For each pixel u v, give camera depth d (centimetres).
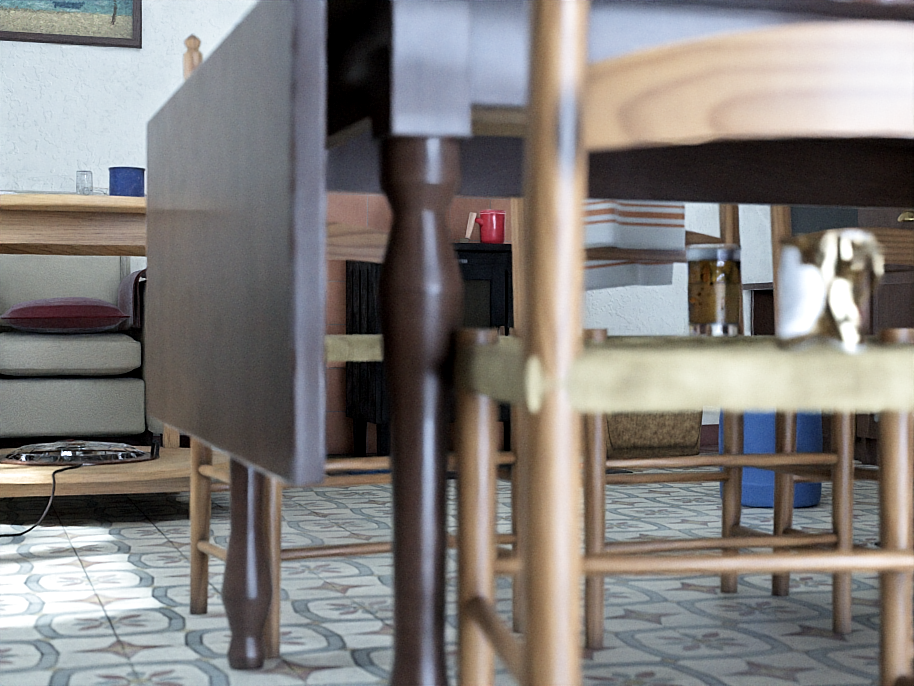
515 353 95.3
